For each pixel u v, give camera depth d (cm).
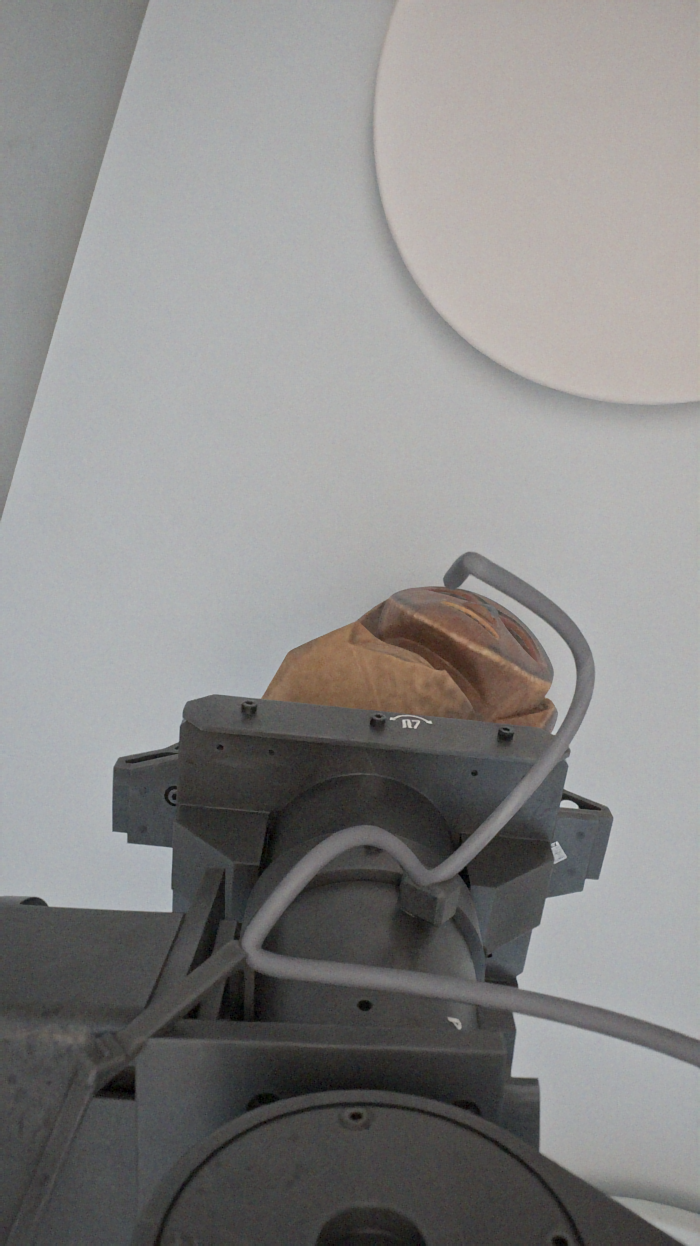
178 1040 14.9
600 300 38.1
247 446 47.5
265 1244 10.7
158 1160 15.2
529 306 39.2
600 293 38.1
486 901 24.0
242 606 48.7
